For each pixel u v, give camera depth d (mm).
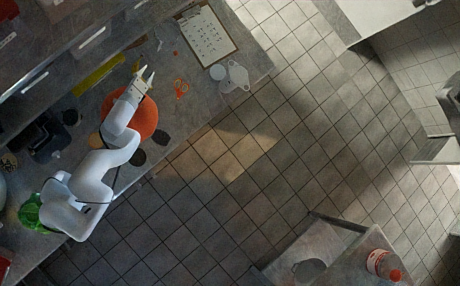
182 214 2605
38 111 1104
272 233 2767
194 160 2635
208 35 1756
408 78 2908
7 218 1507
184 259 2599
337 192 2912
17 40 739
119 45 1174
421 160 2944
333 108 2920
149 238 2542
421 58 2629
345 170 2934
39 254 1539
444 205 3213
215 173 2670
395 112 3078
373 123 3014
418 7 2051
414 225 3112
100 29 1053
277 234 2777
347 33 2812
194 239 2621
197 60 1741
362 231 2082
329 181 2896
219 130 2685
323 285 1883
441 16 2200
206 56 1751
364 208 2975
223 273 2667
